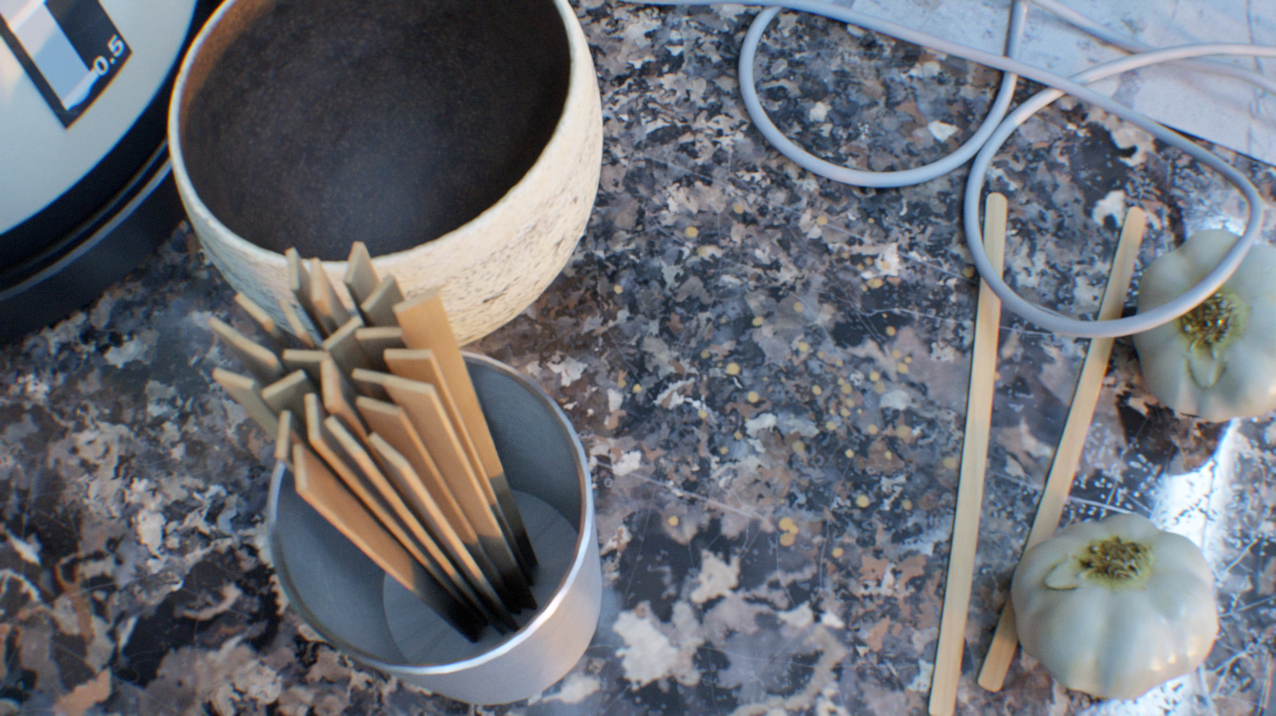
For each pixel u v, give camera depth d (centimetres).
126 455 29.4
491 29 27.9
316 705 26.8
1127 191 31.4
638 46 33.7
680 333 30.2
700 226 31.4
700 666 26.9
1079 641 23.2
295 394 14.9
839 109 32.7
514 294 24.4
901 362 29.7
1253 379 25.7
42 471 29.2
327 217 29.2
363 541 17.1
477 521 20.0
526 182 22.2
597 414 29.4
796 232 31.2
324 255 28.7
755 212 31.5
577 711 26.6
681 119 32.7
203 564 28.2
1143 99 32.5
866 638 27.0
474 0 27.2
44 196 28.3
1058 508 27.9
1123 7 33.8
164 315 30.9
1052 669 23.9
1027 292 30.3
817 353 29.9
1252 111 32.3
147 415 29.8
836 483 28.5
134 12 27.9
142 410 29.8
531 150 29.0
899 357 29.7
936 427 29.0
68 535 28.5
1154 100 32.5
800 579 27.7
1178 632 23.0
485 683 22.3
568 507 26.7
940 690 26.4
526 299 25.2
